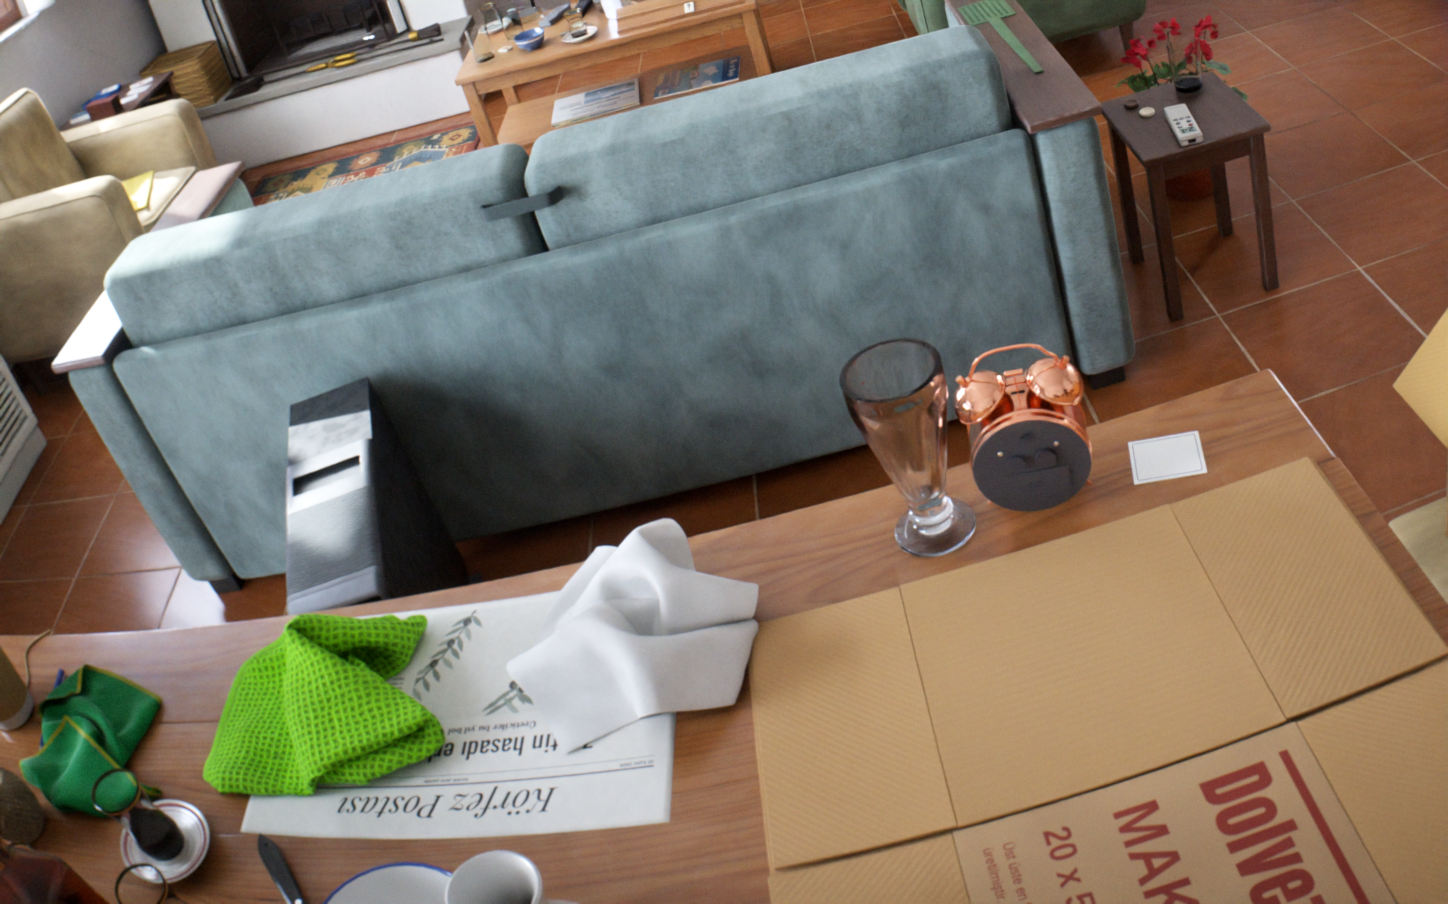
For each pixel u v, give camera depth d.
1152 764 0.753
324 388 1.965
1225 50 3.671
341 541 1.516
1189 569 0.925
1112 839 0.700
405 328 1.962
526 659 0.900
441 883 0.679
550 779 0.826
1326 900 0.616
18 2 3.606
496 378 2.023
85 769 0.777
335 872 0.728
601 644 0.876
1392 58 3.380
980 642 0.896
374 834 0.770
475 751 0.858
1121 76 3.651
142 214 2.992
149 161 3.310
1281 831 0.676
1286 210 2.769
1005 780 0.765
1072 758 0.772
